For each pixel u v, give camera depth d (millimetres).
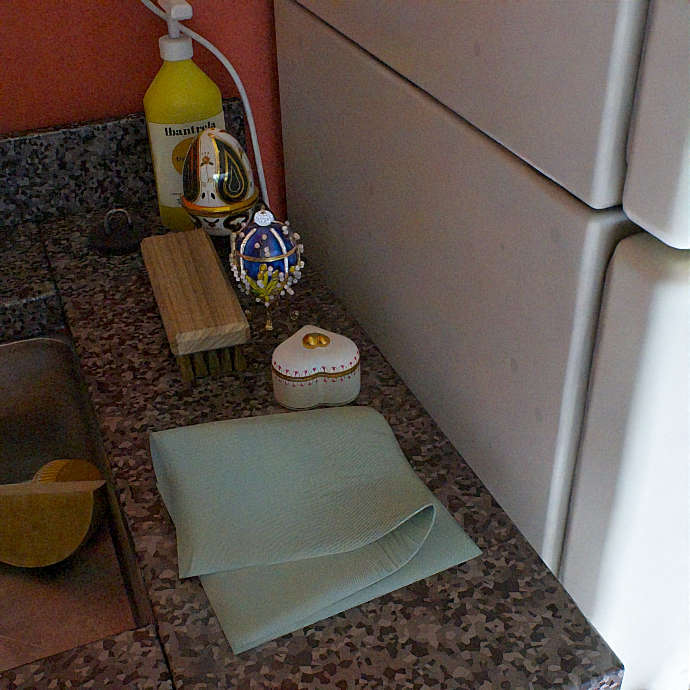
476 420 687
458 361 693
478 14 550
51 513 800
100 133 921
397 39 662
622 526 541
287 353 671
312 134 887
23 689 493
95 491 792
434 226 677
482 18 547
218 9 923
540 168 527
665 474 523
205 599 538
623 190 487
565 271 526
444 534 571
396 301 783
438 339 718
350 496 585
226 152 818
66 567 830
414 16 629
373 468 596
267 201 1027
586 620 519
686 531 563
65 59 894
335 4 756
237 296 814
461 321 671
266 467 588
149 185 969
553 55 489
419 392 782
